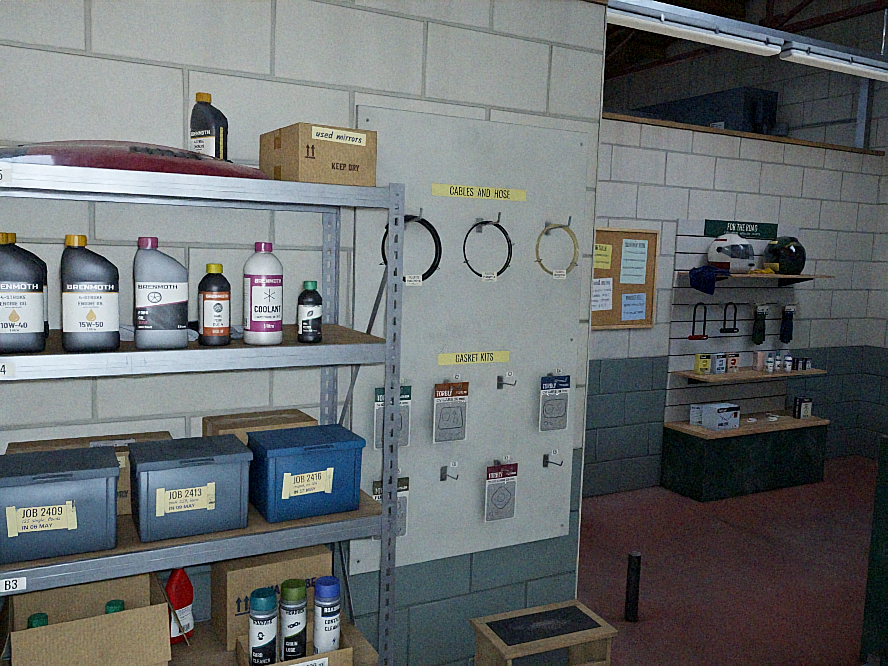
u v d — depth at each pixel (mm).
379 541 2330
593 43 2526
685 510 4771
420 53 2240
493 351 2448
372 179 1761
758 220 5427
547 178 2473
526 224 2455
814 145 5598
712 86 7488
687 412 5275
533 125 2452
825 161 5694
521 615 2502
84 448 1680
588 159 2569
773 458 5204
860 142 6088
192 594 1983
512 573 2609
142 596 1872
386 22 2180
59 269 1858
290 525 1742
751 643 3161
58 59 1809
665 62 6599
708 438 4869
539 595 2675
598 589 3621
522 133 2410
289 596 1846
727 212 5274
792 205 5576
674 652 3071
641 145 4850
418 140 2245
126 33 1870
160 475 1613
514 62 2392
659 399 5166
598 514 4650
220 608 1974
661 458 5237
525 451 2552
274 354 1654
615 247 4823
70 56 1820
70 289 1476
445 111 2300
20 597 1740
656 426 5180
